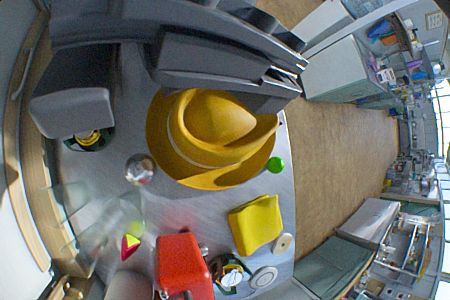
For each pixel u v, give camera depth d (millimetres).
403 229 1214
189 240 251
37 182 147
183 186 298
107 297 142
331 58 1040
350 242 1460
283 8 1636
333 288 851
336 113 1846
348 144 1954
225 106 215
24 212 100
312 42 1227
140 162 213
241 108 228
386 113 3218
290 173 386
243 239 301
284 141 380
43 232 138
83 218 218
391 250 1011
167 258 190
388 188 2899
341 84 1040
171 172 279
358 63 803
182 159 294
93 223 227
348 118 1985
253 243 318
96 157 238
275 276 364
